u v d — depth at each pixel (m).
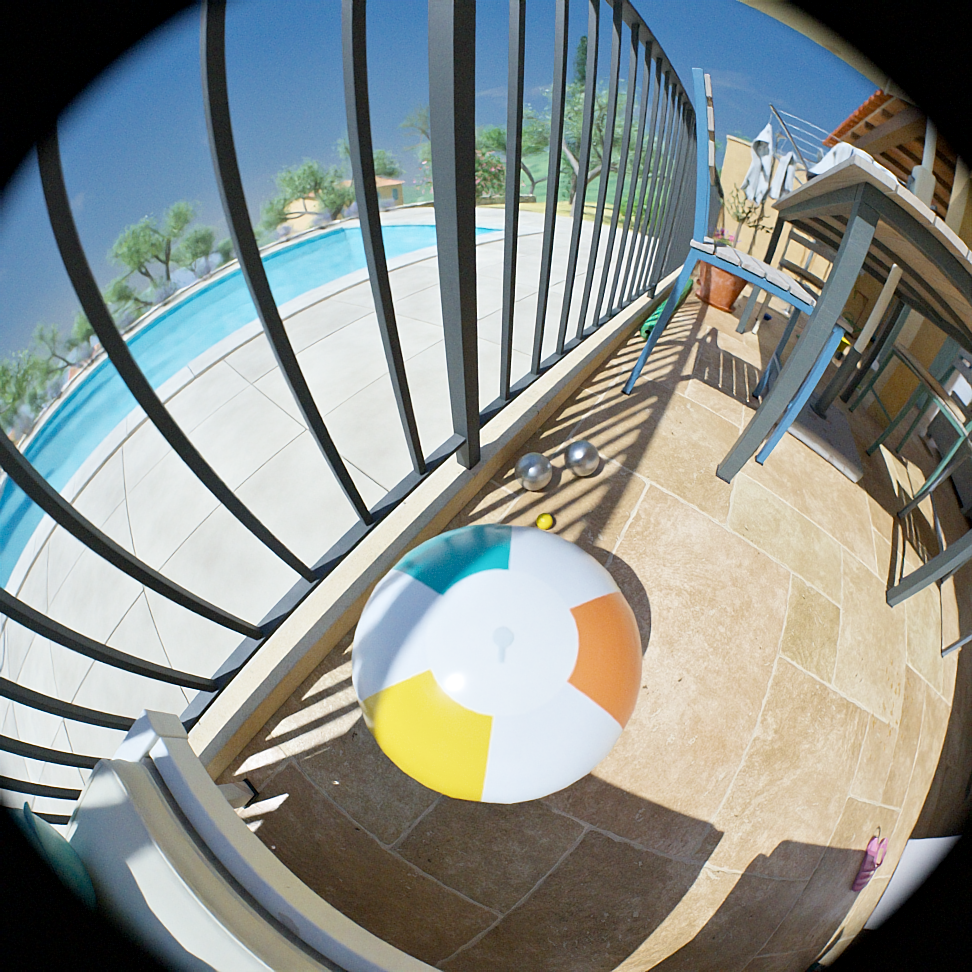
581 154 0.327
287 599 0.356
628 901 0.193
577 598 0.224
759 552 0.546
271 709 0.359
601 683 0.193
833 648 0.396
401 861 0.254
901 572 0.462
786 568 0.520
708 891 0.168
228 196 0.097
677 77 0.261
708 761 0.329
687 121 0.496
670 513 0.605
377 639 0.221
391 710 0.191
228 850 0.081
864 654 0.365
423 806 0.314
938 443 0.899
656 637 0.463
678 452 0.707
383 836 0.277
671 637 0.461
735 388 0.908
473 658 0.188
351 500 0.370
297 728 0.365
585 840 0.278
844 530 0.567
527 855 0.268
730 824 0.247
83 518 0.106
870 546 0.530
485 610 0.207
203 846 0.075
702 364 0.982
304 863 0.221
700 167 0.315
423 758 0.179
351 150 0.140
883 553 0.511
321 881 0.205
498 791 0.175
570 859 0.259
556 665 0.189
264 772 0.308
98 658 0.119
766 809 0.243
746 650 0.432
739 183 2.058
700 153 0.291
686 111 0.460
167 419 0.147
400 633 0.212
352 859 0.244
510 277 0.388
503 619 0.203
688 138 0.556
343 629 0.448
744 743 0.333
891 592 0.415
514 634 0.196
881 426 0.945
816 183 0.209
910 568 0.462
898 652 0.332
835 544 0.544
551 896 0.218
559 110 0.223
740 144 1.589
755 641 0.439
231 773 0.291
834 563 0.514
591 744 0.184
